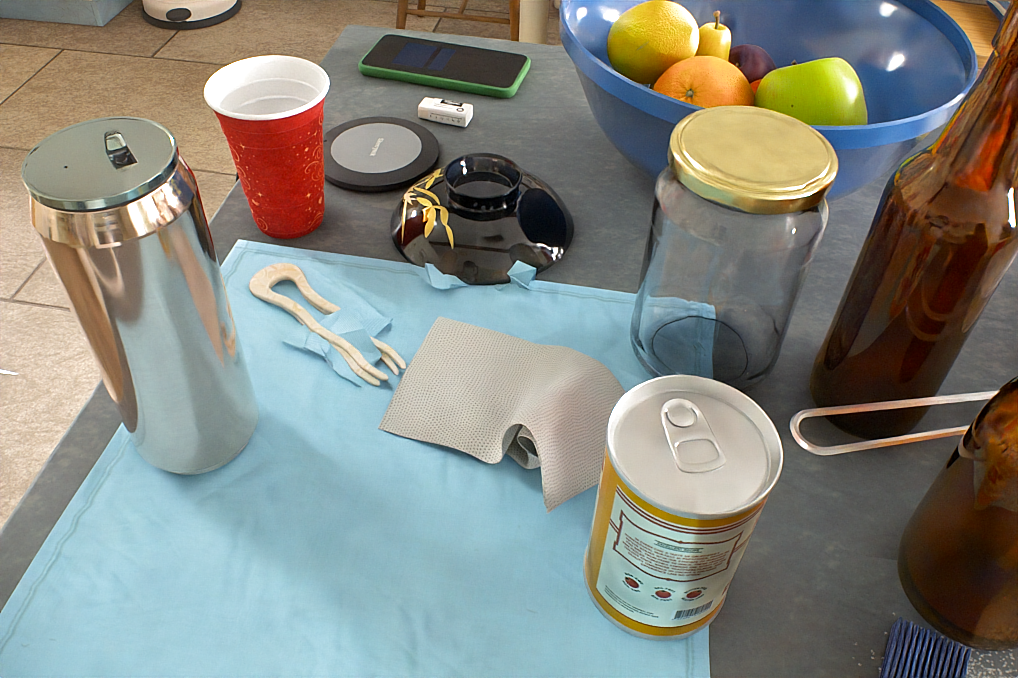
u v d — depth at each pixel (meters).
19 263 1.958
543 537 0.441
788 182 0.407
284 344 0.532
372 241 0.608
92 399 0.497
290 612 0.407
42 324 1.819
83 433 0.479
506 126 0.721
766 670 0.394
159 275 0.360
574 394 0.468
